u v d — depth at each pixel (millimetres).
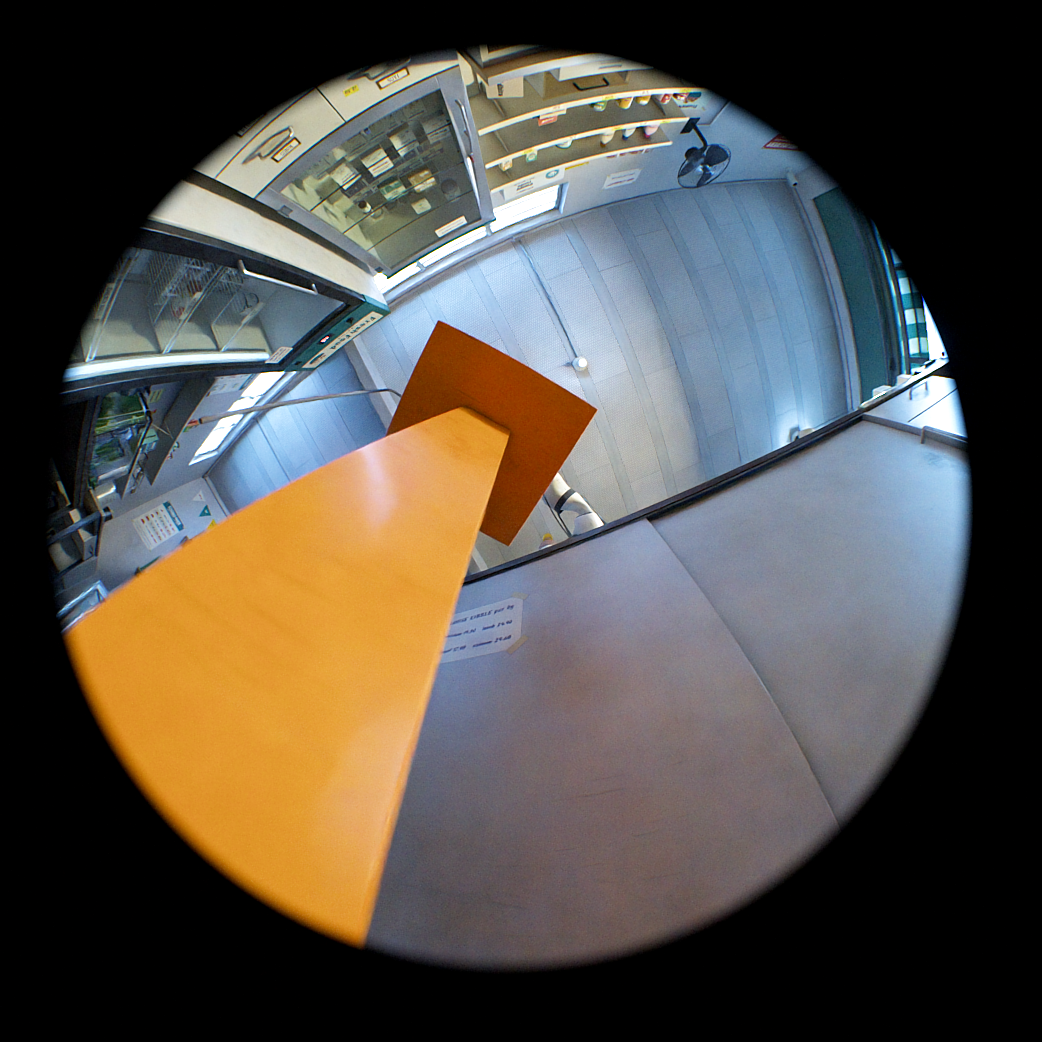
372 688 74
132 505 1830
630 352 2308
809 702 202
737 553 454
